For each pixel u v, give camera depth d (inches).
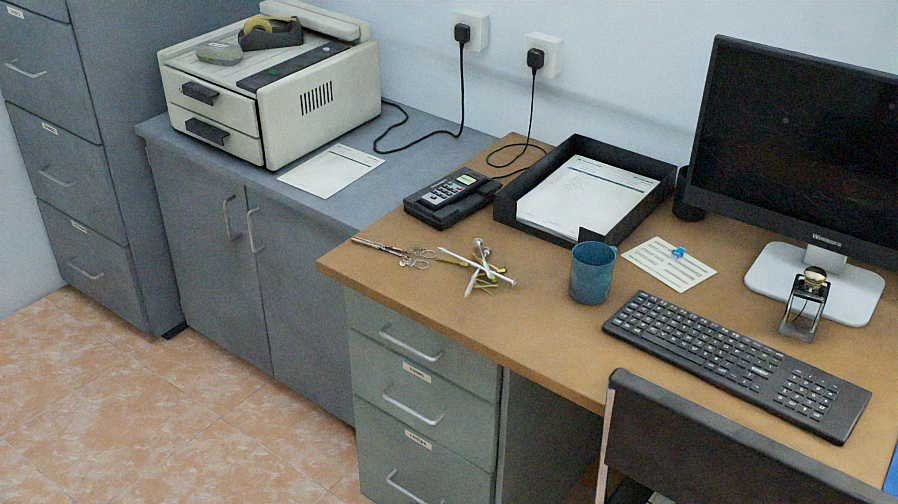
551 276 62.05
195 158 79.22
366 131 82.91
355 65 79.35
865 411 51.28
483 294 60.25
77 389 93.48
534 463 69.95
